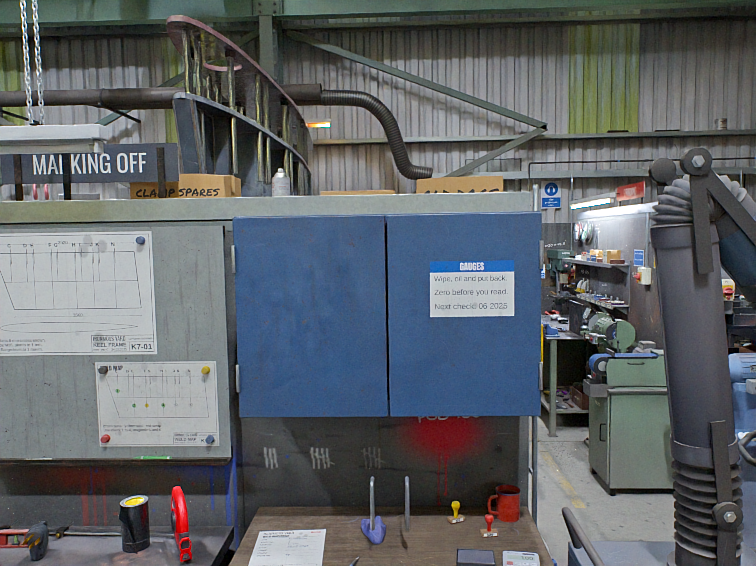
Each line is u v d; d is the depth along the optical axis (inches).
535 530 72.92
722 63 332.37
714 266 57.28
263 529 74.29
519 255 65.71
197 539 75.98
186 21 105.66
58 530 77.24
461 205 77.12
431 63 337.90
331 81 340.50
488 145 341.93
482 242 65.73
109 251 78.17
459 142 340.48
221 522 81.89
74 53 345.72
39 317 79.22
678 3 299.60
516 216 65.37
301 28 331.12
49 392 80.06
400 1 306.76
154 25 341.35
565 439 206.62
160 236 77.82
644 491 164.12
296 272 66.72
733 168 328.88
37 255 78.55
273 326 67.31
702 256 56.14
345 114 341.76
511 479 80.05
